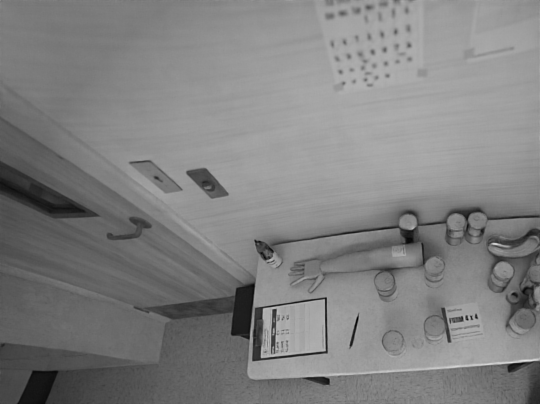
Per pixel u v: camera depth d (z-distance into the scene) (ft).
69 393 6.661
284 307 3.715
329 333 3.566
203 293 5.566
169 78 2.048
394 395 5.754
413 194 3.372
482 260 3.586
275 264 3.796
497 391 5.540
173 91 2.117
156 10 1.775
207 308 6.317
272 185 3.064
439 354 3.345
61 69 2.074
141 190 2.903
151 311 6.256
